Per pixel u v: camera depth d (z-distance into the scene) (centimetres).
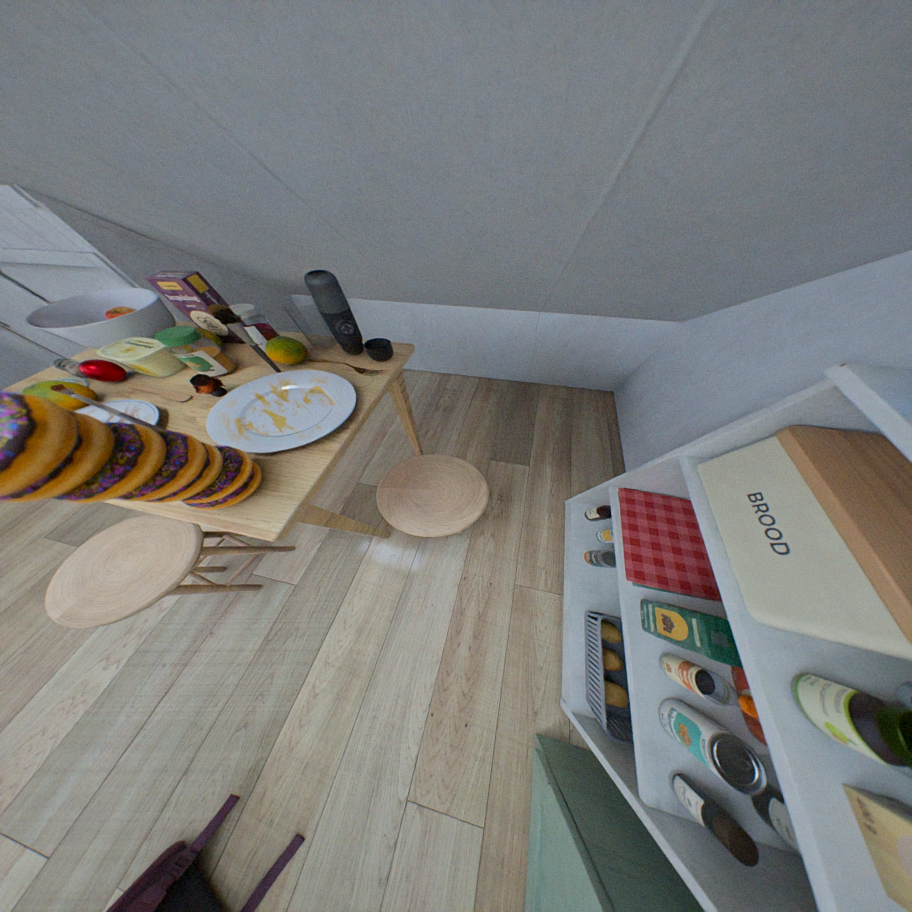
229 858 56.6
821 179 34.6
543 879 47.3
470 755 65.0
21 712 71.7
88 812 60.8
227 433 41.4
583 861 38.9
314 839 57.8
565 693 69.9
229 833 58.5
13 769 65.2
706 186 37.7
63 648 80.4
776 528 34.9
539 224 51.1
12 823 60.1
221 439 40.2
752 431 42.0
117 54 28.8
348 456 125.1
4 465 15.6
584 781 54.4
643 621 55.1
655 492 75.0
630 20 21.8
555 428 133.5
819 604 29.0
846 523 28.3
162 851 57.3
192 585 67.4
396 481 68.4
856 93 25.0
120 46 28.0
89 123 38.7
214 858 56.6
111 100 34.5
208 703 72.0
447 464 71.5
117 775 64.2
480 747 65.8
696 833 38.0
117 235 73.6
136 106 35.0
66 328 47.9
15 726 70.0
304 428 43.2
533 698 71.2
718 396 78.6
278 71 28.7
